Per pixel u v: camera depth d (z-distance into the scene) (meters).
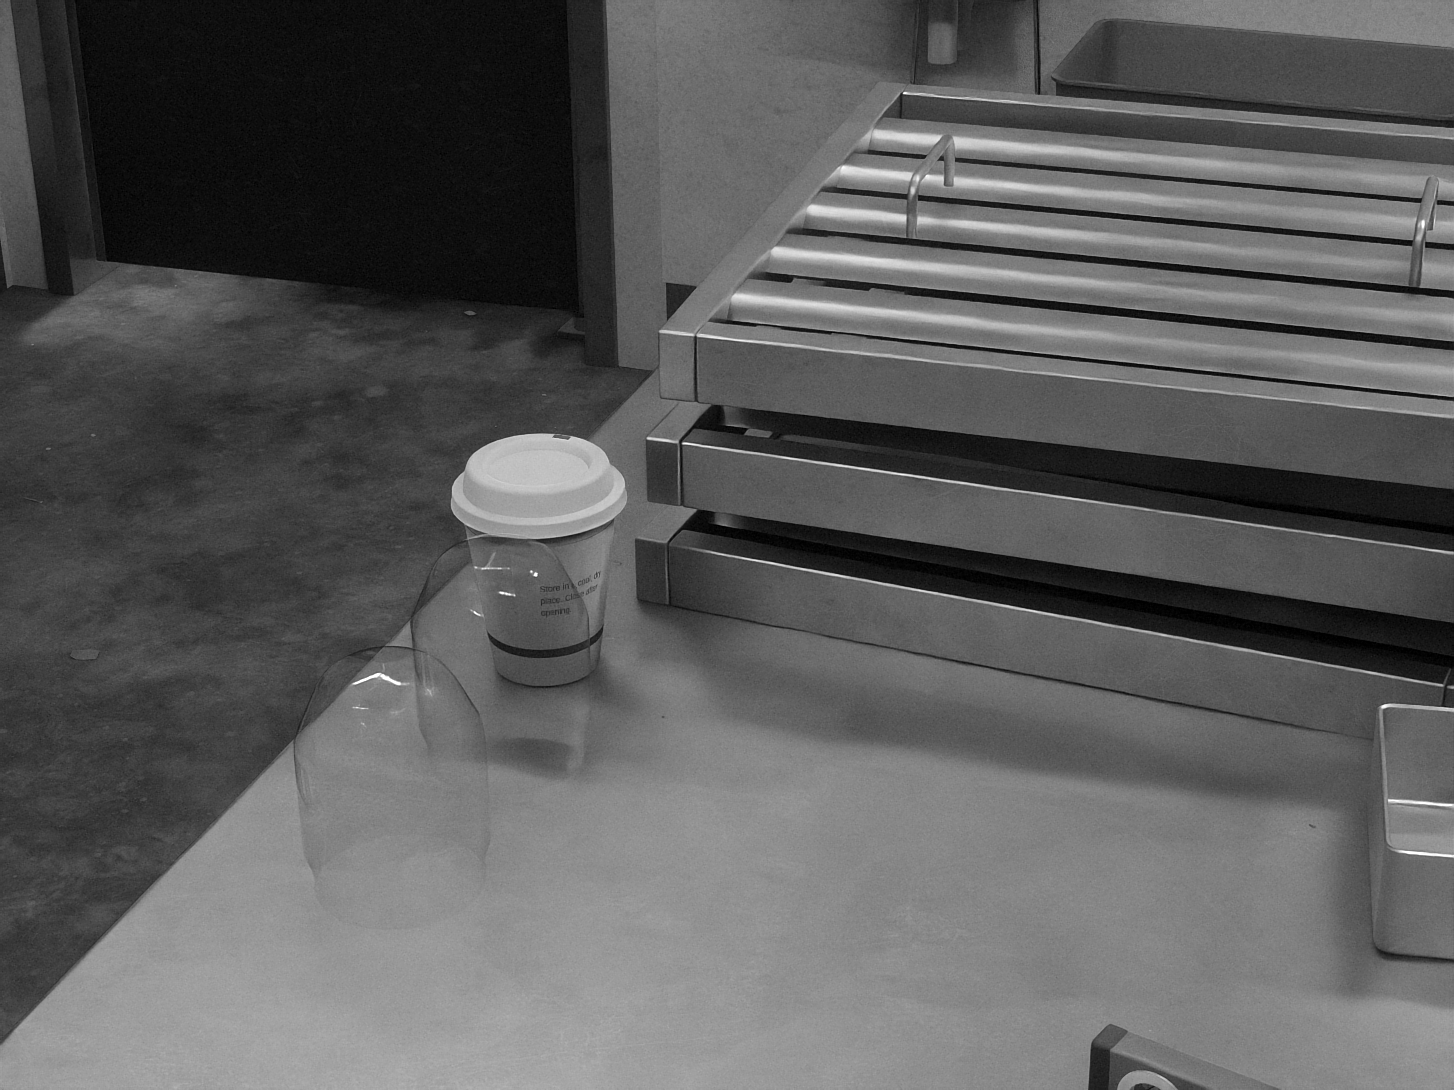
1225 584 1.510
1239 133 1.894
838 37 3.930
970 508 1.544
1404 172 1.800
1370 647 1.561
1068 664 1.560
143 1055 1.272
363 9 4.266
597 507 1.518
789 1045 1.272
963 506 1.545
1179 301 1.610
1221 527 1.496
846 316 1.589
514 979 1.321
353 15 4.276
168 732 3.323
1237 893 1.377
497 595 1.541
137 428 4.108
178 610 3.599
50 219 4.531
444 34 4.244
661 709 1.545
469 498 1.525
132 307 4.534
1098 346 1.550
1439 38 3.641
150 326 4.460
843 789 1.468
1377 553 1.471
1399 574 1.472
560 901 1.378
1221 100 3.429
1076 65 3.594
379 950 1.343
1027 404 1.506
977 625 1.573
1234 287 1.617
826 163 1.813
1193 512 1.501
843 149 1.839
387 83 4.310
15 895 3.019
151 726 3.336
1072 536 1.529
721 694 1.559
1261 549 1.493
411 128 4.332
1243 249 1.675
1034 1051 1.266
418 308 4.515
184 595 3.635
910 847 1.418
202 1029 1.289
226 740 3.305
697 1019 1.291
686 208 4.131
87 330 4.449
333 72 4.329
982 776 1.478
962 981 1.315
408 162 4.360
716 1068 1.258
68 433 4.095
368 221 4.428
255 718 3.350
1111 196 1.769
